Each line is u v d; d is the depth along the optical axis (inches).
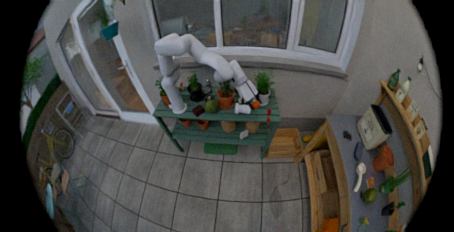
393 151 14.52
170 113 38.99
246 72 42.46
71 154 47.24
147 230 31.65
